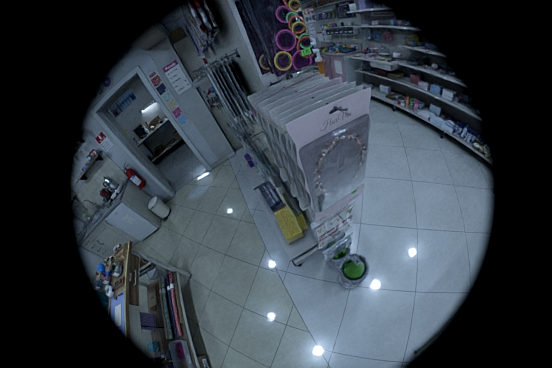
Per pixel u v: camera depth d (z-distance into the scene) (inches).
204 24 11.84
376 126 90.43
